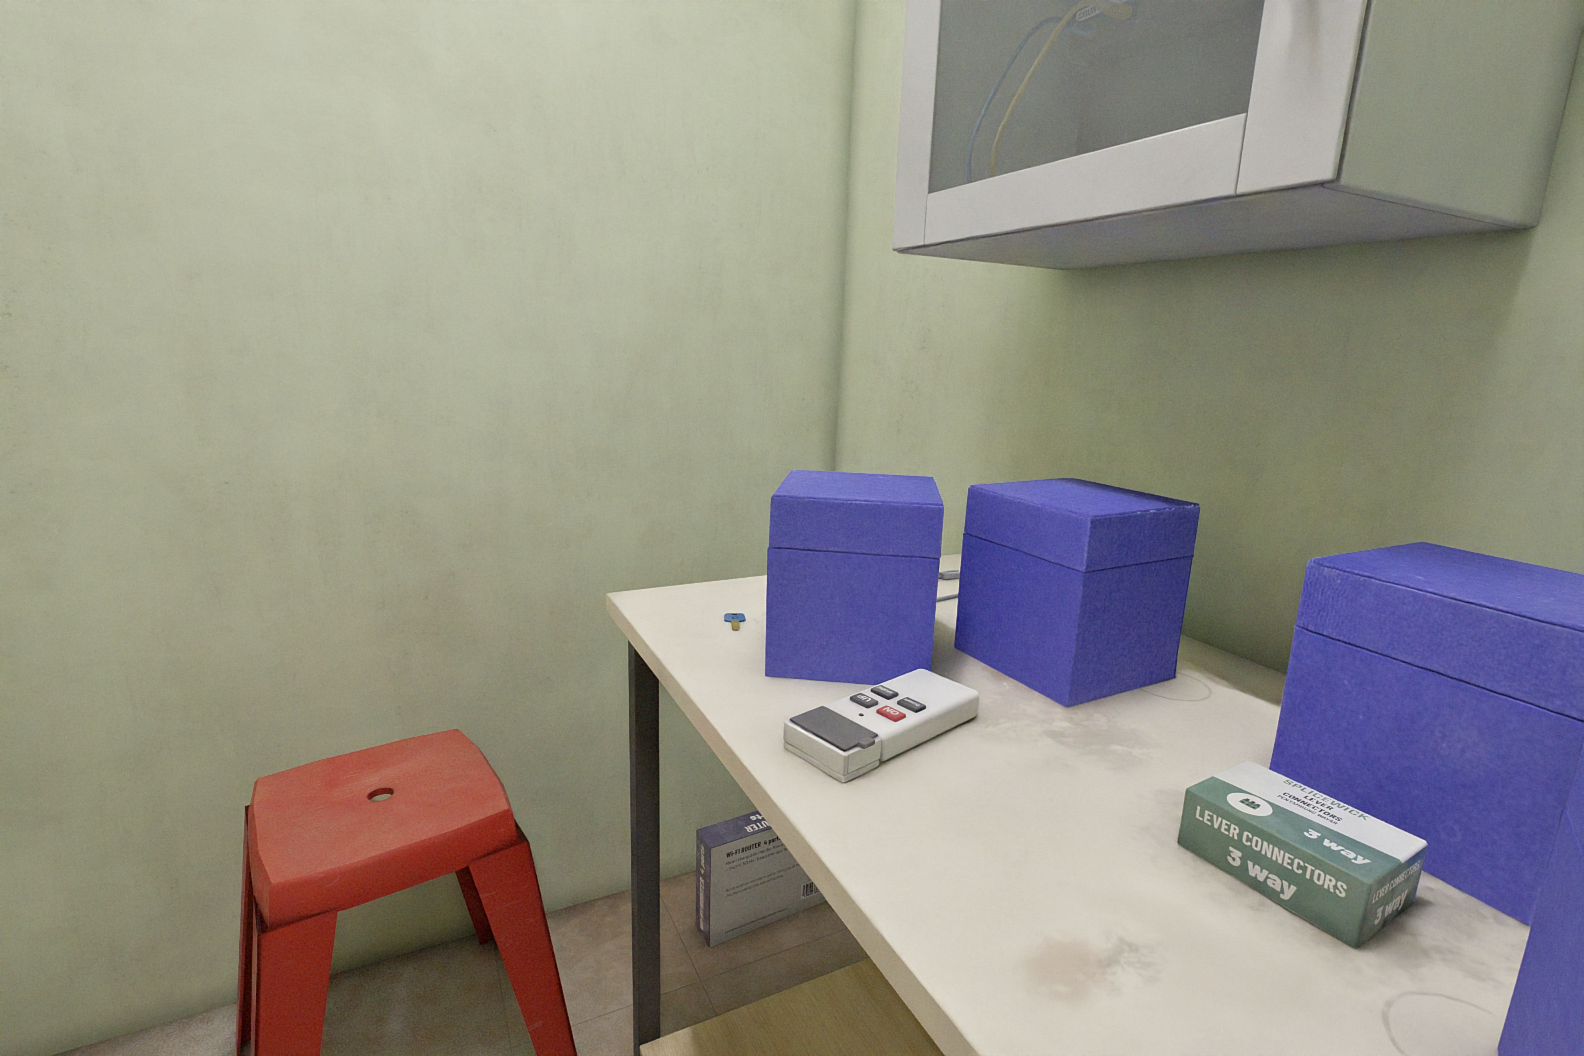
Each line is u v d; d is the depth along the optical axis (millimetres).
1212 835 460
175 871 1142
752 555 1470
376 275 1100
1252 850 440
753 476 1436
